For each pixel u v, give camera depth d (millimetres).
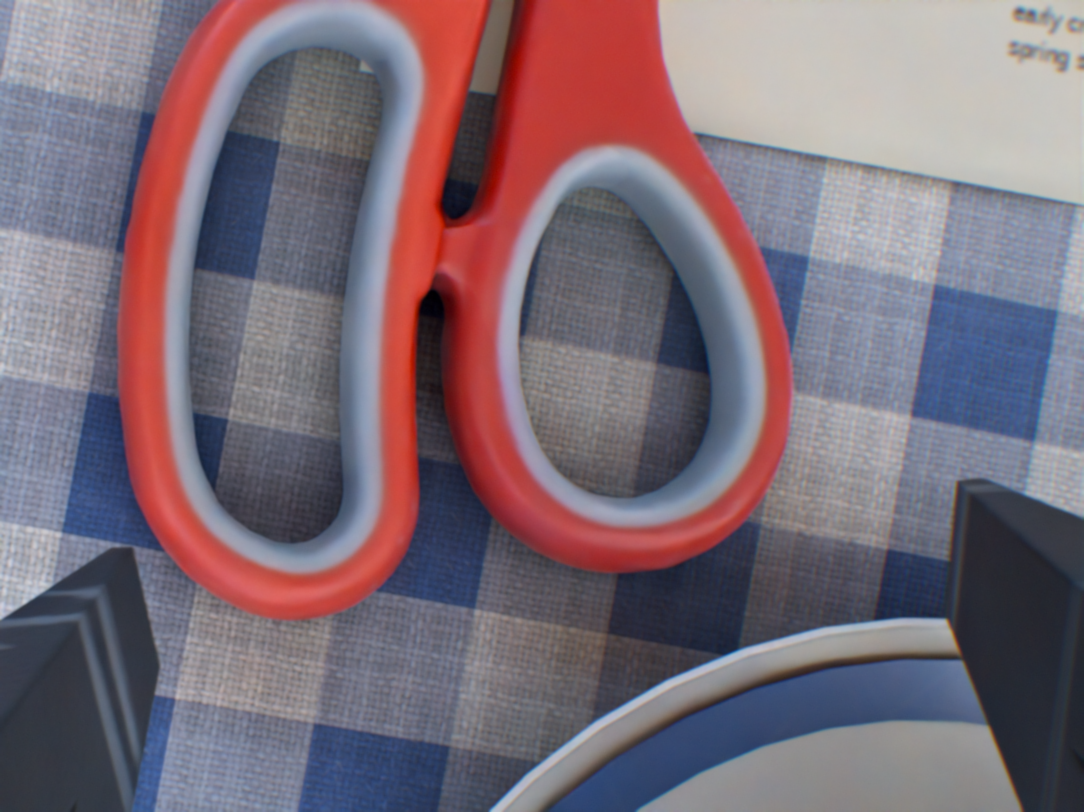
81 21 182
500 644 188
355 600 177
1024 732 94
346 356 179
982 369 195
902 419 194
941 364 195
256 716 185
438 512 187
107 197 183
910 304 194
